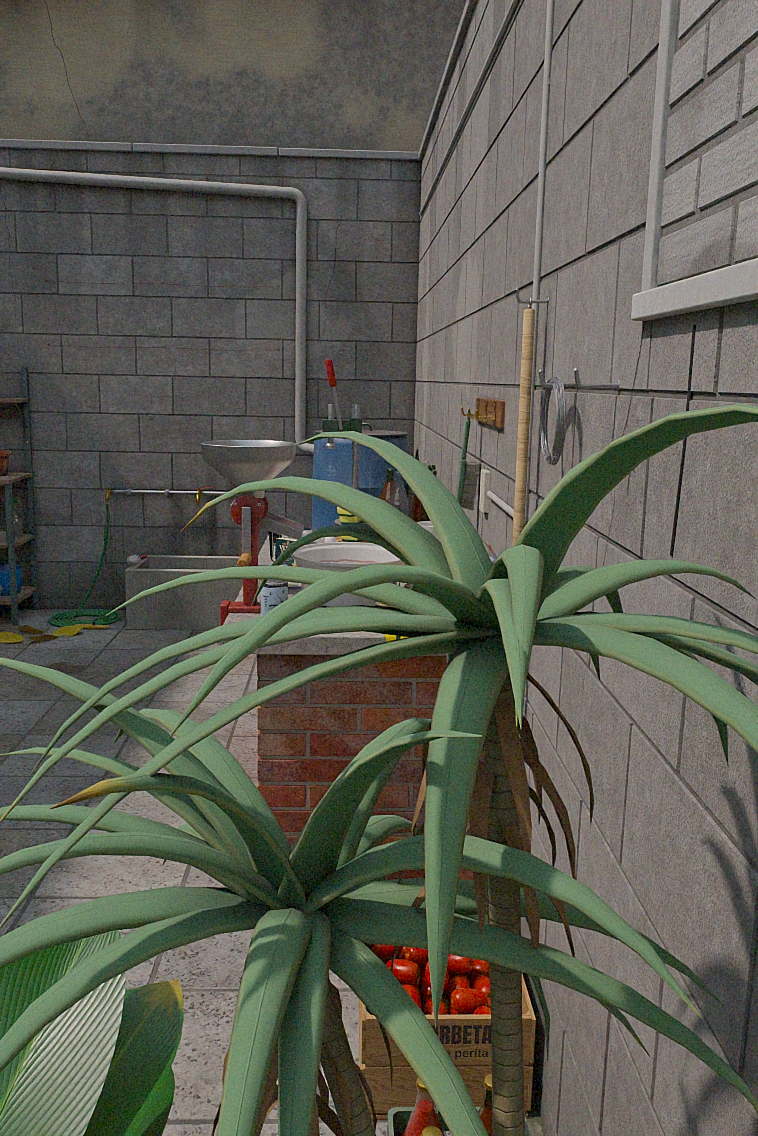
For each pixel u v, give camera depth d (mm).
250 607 2462
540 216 1950
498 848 631
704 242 1064
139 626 5310
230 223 5348
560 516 643
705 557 1047
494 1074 752
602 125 1502
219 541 5693
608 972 1400
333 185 5326
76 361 5464
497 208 2554
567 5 1759
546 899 803
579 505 636
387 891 770
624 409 1358
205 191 5264
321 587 526
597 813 1472
